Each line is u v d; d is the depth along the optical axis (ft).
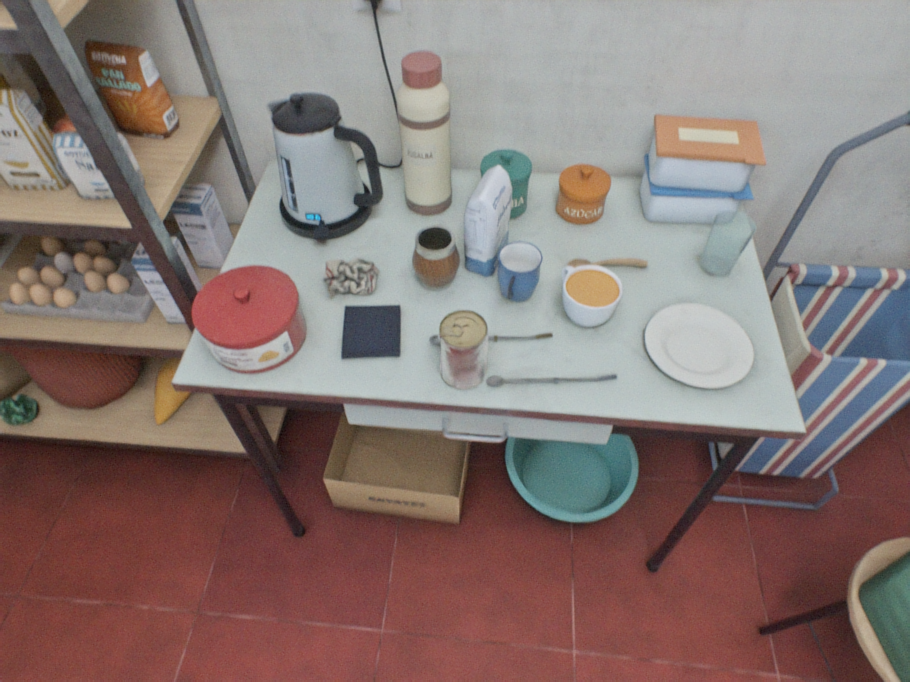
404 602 4.999
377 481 5.618
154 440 5.549
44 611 5.021
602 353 3.367
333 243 3.915
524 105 3.959
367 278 3.646
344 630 4.884
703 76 3.701
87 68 4.077
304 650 4.805
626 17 3.480
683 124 3.721
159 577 5.158
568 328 3.475
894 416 5.942
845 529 5.301
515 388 3.242
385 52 3.776
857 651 4.748
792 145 4.001
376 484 5.601
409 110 3.461
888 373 3.897
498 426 3.404
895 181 4.140
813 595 4.988
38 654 4.835
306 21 3.678
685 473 5.624
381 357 3.359
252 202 4.162
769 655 4.736
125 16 3.774
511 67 3.770
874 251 4.619
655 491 5.525
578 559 5.180
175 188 3.582
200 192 4.282
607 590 5.029
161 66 4.007
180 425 5.635
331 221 3.870
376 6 3.480
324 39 3.752
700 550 5.210
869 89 3.674
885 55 3.516
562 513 5.026
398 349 3.347
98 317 4.401
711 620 4.886
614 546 5.240
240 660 4.773
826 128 3.889
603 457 5.693
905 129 3.848
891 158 4.011
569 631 4.851
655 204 3.859
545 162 4.280
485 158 3.885
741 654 4.742
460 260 3.807
